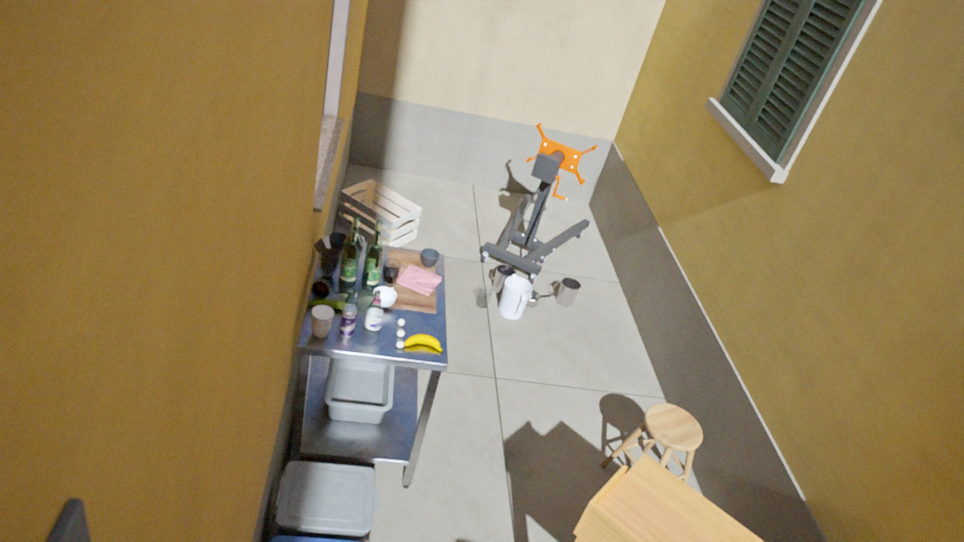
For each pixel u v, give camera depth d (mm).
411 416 3274
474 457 3410
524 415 3729
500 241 4909
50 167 424
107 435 607
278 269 1753
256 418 1755
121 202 556
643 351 4450
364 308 2846
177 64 650
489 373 3943
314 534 2473
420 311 2913
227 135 916
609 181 5606
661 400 4089
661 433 3208
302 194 2102
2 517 429
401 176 5687
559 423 3739
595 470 3519
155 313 700
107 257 543
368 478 2648
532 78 5331
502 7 4995
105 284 547
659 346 4279
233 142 961
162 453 817
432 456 3356
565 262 5147
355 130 5491
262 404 1849
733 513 3256
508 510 3195
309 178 2263
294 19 1377
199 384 974
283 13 1229
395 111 5414
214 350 1049
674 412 3353
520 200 5815
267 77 1161
